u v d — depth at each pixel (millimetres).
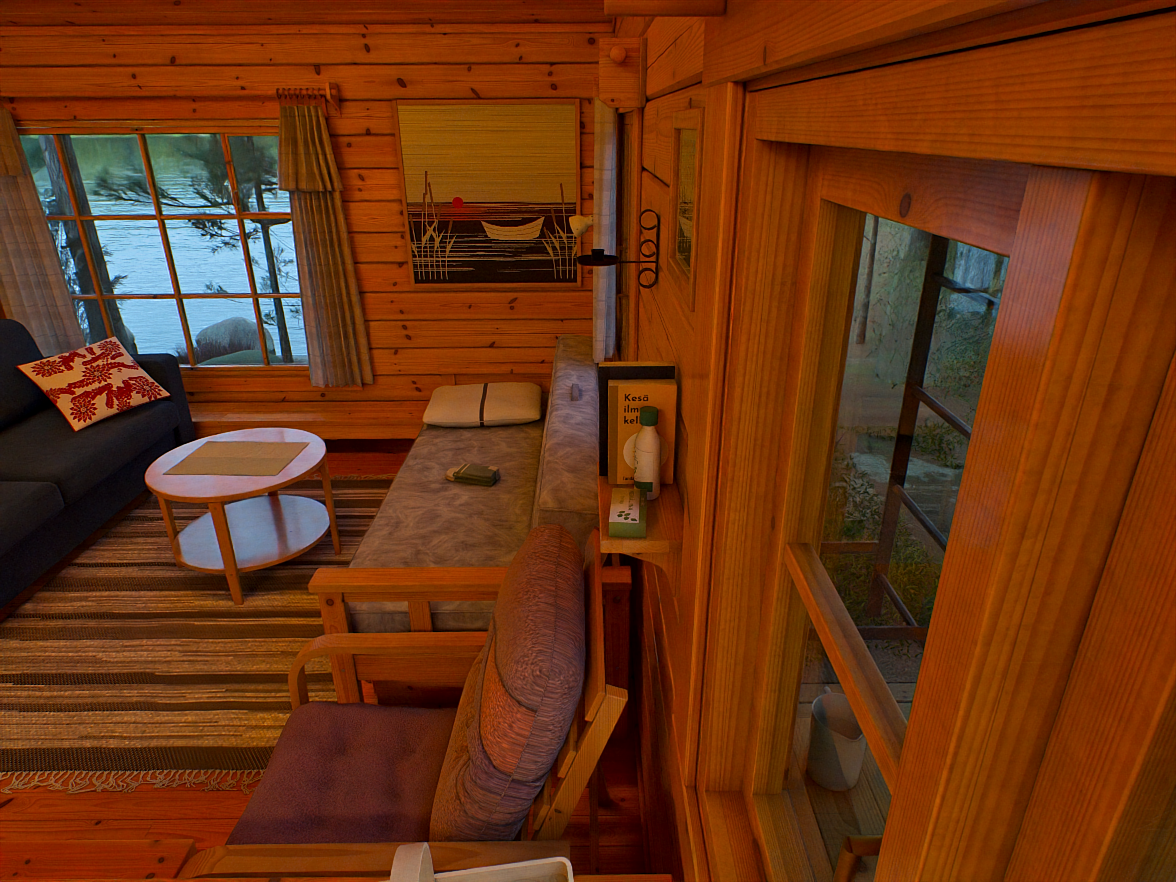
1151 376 261
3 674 2571
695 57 1010
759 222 692
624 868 1895
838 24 380
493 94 3771
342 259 4039
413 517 2639
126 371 3651
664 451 1224
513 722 1243
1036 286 265
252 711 2402
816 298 673
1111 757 286
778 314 727
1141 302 250
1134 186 235
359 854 1306
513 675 1226
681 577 1063
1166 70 193
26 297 4041
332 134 3848
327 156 3769
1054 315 255
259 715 2385
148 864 1435
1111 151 213
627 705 2239
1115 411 266
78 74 3724
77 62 3702
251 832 1492
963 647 319
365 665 2181
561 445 2406
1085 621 303
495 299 4194
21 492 2867
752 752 916
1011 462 282
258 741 2285
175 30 3636
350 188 3950
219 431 4157
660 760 1604
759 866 859
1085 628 300
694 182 893
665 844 1494
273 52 3689
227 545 2824
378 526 2586
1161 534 260
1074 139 229
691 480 953
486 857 1297
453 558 2389
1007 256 354
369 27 3635
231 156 3905
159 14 3539
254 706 2422
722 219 739
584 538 2077
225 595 2996
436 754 1727
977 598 307
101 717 2381
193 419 4146
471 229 4016
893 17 312
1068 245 247
